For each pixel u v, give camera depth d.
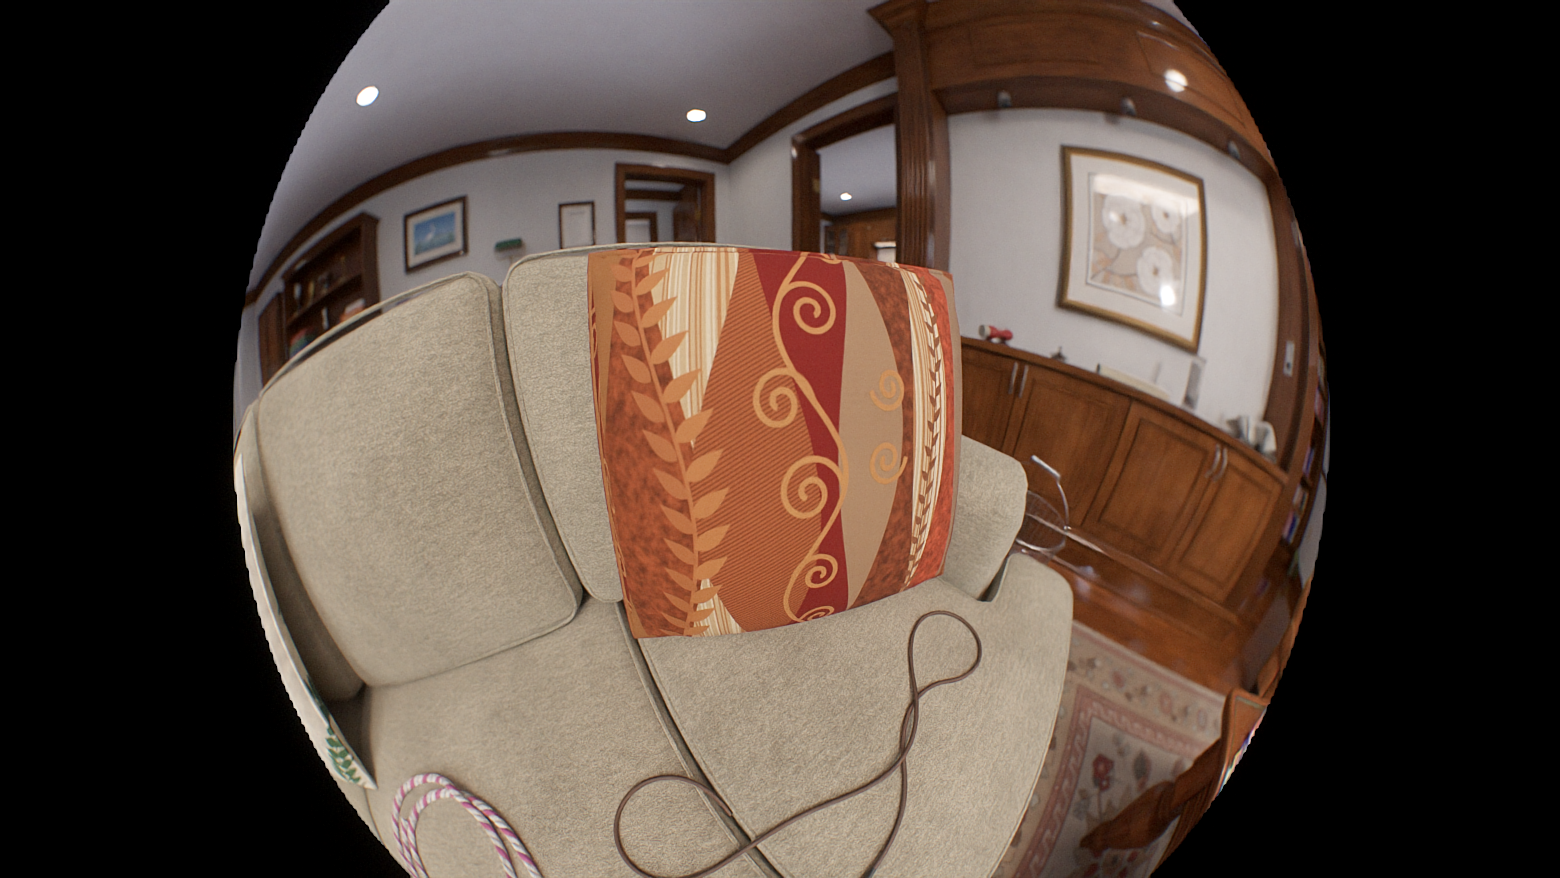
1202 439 0.283
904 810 0.130
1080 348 0.843
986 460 0.385
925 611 0.349
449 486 0.180
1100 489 0.669
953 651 0.282
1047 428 0.830
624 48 0.727
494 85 0.487
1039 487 0.890
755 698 0.258
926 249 1.036
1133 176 0.354
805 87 1.320
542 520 0.284
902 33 0.618
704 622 0.265
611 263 0.232
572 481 0.293
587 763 0.155
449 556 0.171
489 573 0.212
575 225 1.717
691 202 2.564
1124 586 0.547
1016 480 0.345
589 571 0.313
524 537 0.256
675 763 0.190
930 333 0.277
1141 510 0.518
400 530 0.123
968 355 1.042
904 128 0.879
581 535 0.304
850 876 0.084
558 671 0.240
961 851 0.076
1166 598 0.362
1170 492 0.409
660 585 0.249
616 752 0.179
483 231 1.209
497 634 0.219
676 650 0.313
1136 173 0.335
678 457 0.226
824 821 0.138
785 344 0.234
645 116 1.455
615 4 0.414
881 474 0.260
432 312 0.152
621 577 0.285
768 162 1.994
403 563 0.121
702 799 0.160
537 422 0.264
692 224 2.652
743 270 0.237
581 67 0.737
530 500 0.267
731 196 2.511
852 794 0.156
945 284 0.314
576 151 1.463
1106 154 0.410
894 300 0.267
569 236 1.719
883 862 0.090
